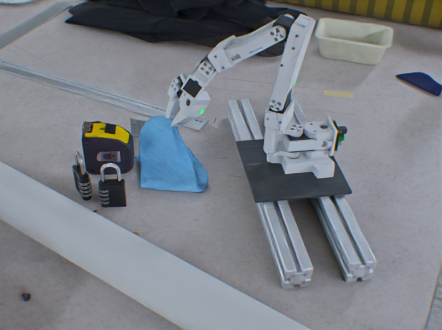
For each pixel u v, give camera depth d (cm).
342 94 127.9
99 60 137.1
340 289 86.7
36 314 82.2
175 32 140.8
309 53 141.8
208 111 121.8
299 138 96.5
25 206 88.6
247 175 99.0
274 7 153.1
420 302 85.1
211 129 116.9
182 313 76.2
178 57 139.0
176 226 96.0
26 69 132.6
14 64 134.2
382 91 129.2
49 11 155.9
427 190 104.1
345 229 91.5
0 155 109.2
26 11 156.3
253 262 90.4
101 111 121.0
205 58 94.2
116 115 120.0
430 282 88.0
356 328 81.5
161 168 106.5
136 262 80.0
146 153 107.7
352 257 86.1
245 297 76.0
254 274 88.5
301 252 86.6
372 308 84.2
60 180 104.2
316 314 83.2
